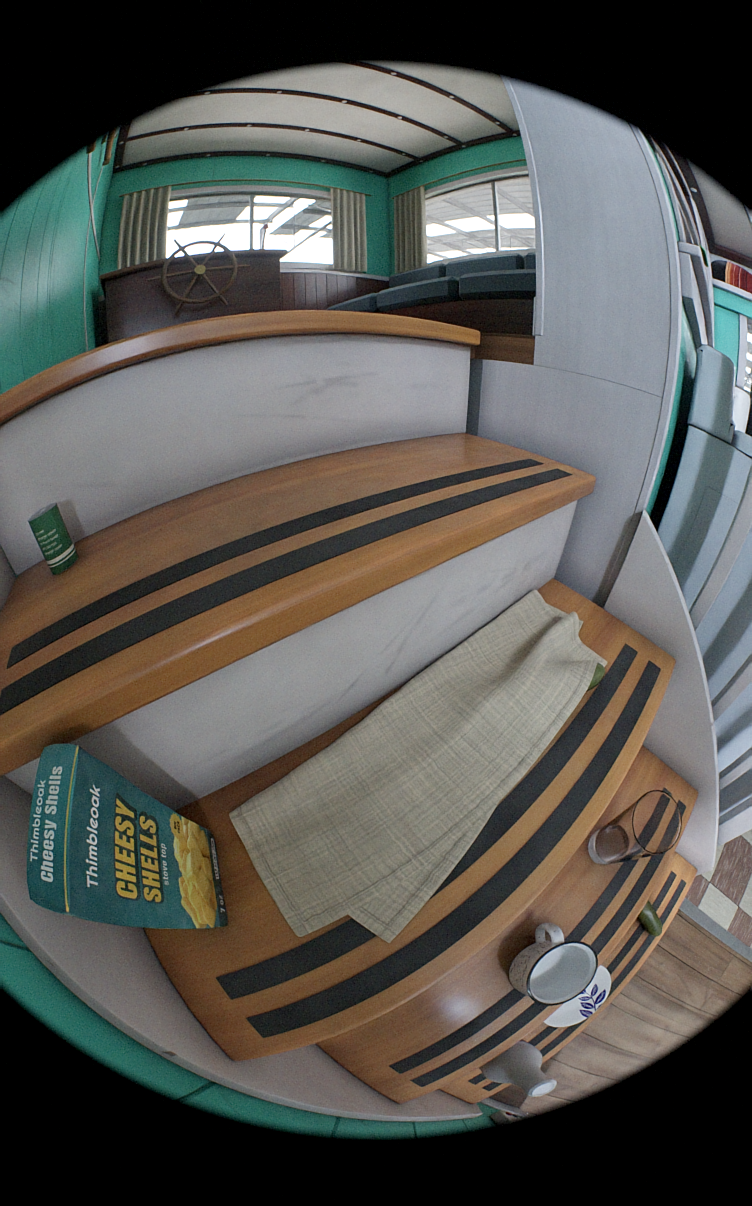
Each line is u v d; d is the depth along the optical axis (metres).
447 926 0.167
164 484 0.302
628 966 0.202
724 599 0.338
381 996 0.119
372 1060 0.101
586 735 0.291
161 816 0.157
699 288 0.157
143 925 0.081
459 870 0.205
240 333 0.244
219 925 0.147
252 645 0.176
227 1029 0.071
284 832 0.231
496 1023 0.137
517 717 0.299
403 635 0.307
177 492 0.317
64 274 0.288
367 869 0.208
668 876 0.333
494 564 0.348
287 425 0.355
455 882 0.197
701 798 0.328
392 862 0.213
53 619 0.164
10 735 0.092
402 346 0.375
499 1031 0.123
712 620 0.367
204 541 0.234
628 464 0.347
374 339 0.348
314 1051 0.105
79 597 0.183
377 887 0.196
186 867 0.153
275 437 0.355
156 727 0.183
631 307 0.218
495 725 0.300
